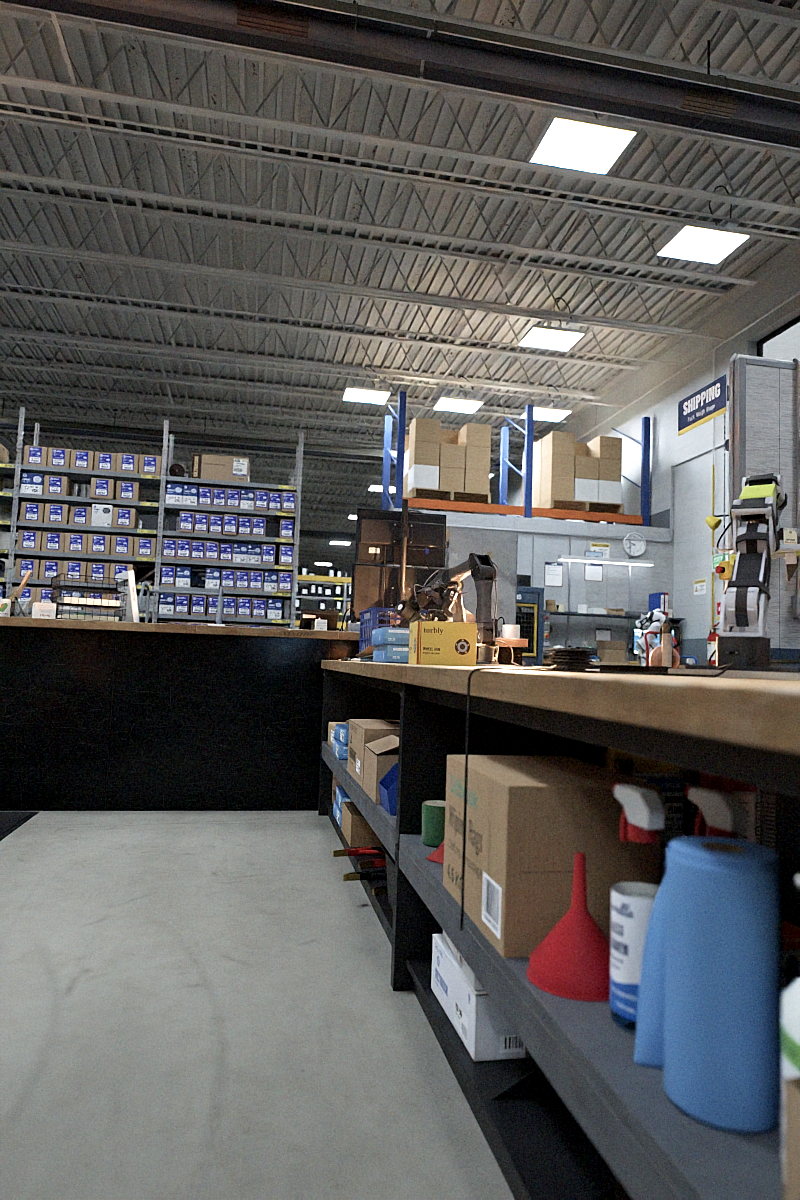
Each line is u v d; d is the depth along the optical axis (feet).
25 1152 4.027
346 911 8.055
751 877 2.393
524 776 4.073
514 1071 4.511
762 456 12.603
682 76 14.465
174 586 21.189
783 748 1.782
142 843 10.597
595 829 3.813
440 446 31.716
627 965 2.980
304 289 29.295
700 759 2.383
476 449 31.987
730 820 3.072
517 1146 3.803
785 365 12.794
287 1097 4.616
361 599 14.544
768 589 4.944
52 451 20.735
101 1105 4.467
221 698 13.104
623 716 2.546
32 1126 4.247
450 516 29.849
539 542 30.484
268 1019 5.598
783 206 20.439
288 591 21.575
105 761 12.678
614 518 33.037
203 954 6.764
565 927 3.434
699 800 3.264
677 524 31.409
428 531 14.888
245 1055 5.083
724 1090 2.362
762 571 5.118
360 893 8.692
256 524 21.642
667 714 2.280
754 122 15.493
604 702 2.687
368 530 14.661
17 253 27.392
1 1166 3.911
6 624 12.378
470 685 4.321
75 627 12.576
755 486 5.648
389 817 6.878
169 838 10.938
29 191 23.844
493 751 6.443
